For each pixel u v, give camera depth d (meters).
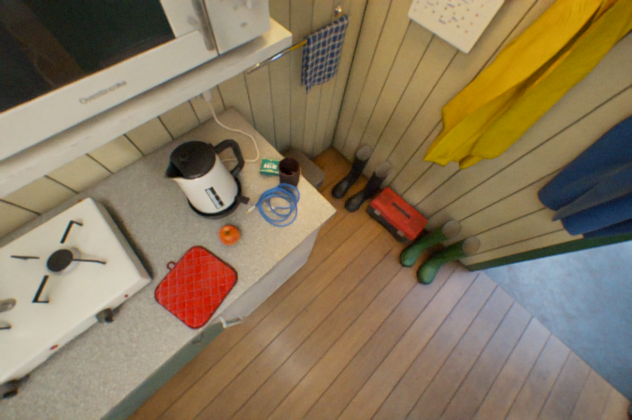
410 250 1.658
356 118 1.610
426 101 1.164
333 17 1.012
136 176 0.821
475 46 0.889
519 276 1.692
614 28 0.594
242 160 0.753
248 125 0.937
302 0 0.851
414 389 1.389
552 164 0.933
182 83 0.386
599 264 1.764
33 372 0.593
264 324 1.476
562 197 0.911
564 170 0.900
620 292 1.690
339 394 1.358
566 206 0.895
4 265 0.616
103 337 0.630
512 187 1.105
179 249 0.732
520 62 0.723
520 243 1.253
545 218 1.079
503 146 0.962
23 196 0.679
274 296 1.543
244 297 0.875
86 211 0.685
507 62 0.792
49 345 0.558
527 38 0.726
